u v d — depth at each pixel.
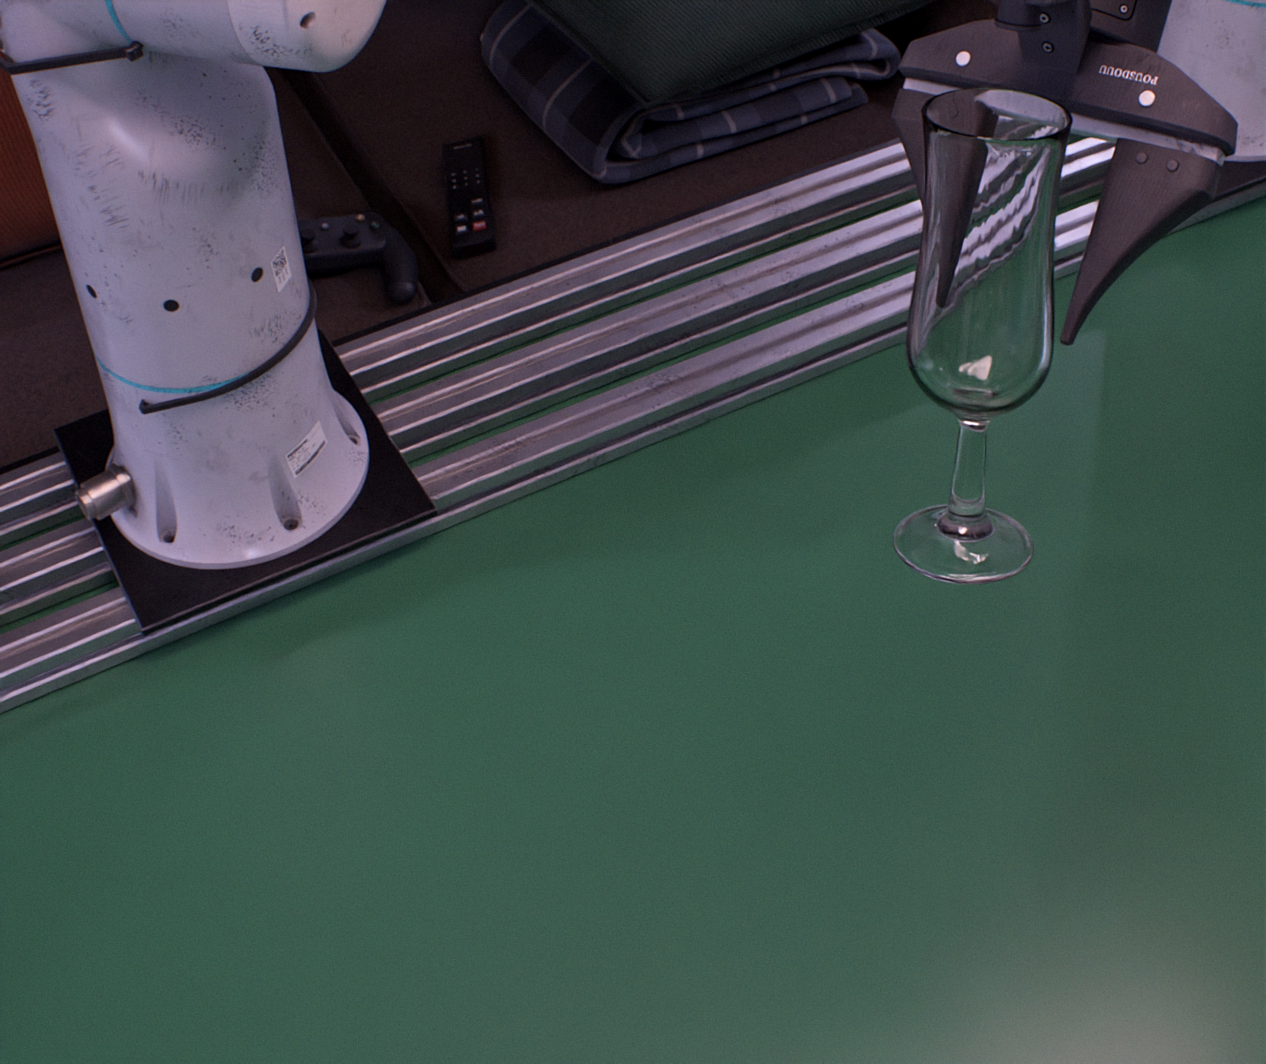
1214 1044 0.874
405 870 0.937
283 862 0.938
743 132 2.005
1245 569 1.091
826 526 1.110
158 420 0.973
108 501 1.017
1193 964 0.906
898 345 1.224
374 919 0.917
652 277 1.249
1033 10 0.632
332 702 1.011
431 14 2.202
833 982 0.898
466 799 0.969
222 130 0.872
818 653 1.042
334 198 1.969
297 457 1.023
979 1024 0.882
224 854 0.940
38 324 1.799
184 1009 0.877
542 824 0.959
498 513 1.112
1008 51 0.692
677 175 1.990
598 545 1.096
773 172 2.008
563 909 0.924
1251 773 0.988
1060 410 1.184
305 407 1.016
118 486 1.019
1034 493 1.132
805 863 0.946
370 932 0.911
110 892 0.921
